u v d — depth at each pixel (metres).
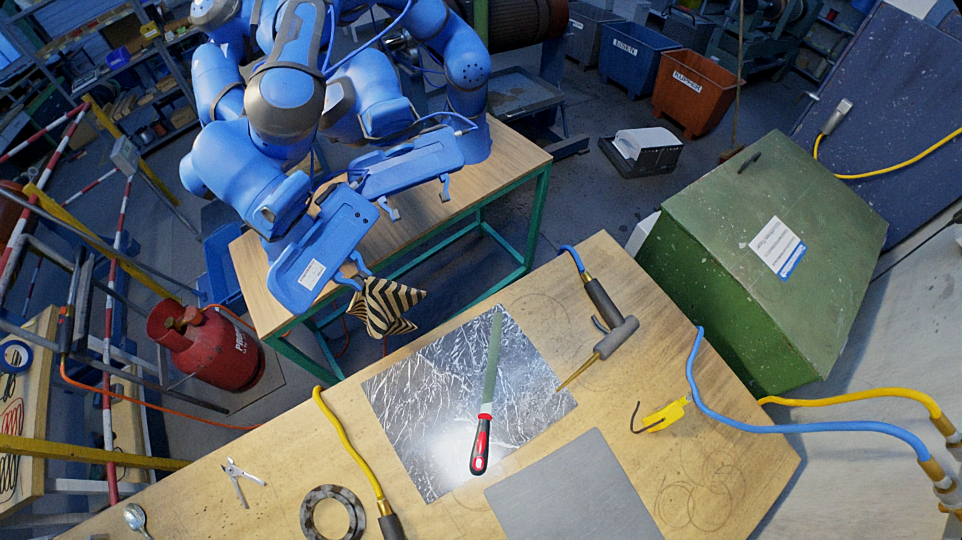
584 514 0.472
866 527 0.270
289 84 0.322
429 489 0.501
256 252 0.860
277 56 0.327
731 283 0.658
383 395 0.587
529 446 0.541
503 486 0.504
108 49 3.987
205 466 0.497
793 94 3.156
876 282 0.798
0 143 1.803
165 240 1.912
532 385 0.595
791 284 0.624
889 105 0.640
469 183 0.973
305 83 0.336
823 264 0.653
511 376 0.605
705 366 0.600
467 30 0.728
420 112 1.571
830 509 0.351
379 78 0.499
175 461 1.009
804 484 0.453
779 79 3.265
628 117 2.499
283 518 0.462
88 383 1.306
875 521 0.265
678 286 0.821
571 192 2.018
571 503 0.484
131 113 2.116
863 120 0.734
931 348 0.390
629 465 0.513
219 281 1.605
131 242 1.792
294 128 0.346
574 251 0.729
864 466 0.357
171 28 2.047
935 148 0.552
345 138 0.591
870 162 0.770
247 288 0.798
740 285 0.633
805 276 0.635
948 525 0.155
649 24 4.025
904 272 0.663
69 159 2.674
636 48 2.257
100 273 1.712
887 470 0.310
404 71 1.374
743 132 2.509
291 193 0.361
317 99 0.353
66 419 1.207
